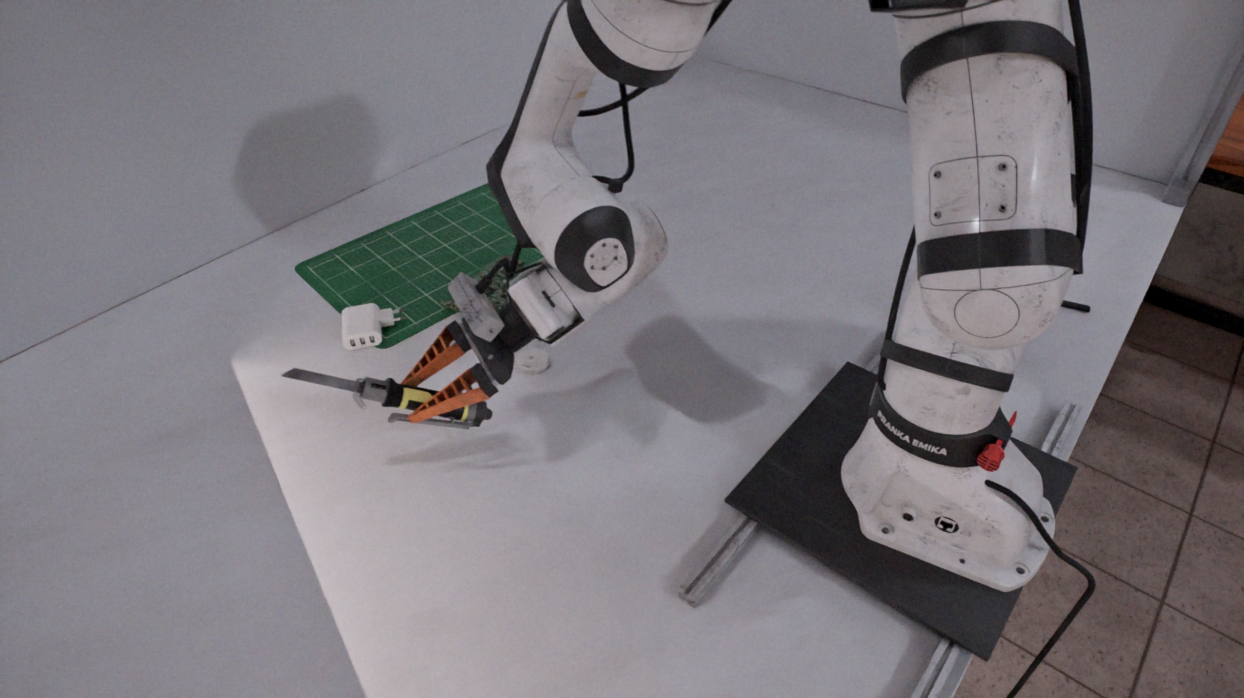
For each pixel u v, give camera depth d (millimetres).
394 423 944
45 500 855
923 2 489
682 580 766
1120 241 1238
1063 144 515
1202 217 2185
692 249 1238
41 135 976
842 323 1082
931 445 699
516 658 704
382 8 1289
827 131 1579
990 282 508
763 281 1165
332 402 975
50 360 1049
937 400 671
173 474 884
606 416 947
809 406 918
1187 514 1724
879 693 672
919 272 563
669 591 756
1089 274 1167
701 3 568
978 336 535
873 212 1320
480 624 732
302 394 987
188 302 1150
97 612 744
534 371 1009
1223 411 1980
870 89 1677
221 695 679
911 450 715
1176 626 1511
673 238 1265
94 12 965
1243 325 2189
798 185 1399
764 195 1372
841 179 1415
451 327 857
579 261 724
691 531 812
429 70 1420
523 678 689
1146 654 1468
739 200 1360
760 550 792
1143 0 1265
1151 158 1381
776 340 1056
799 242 1249
